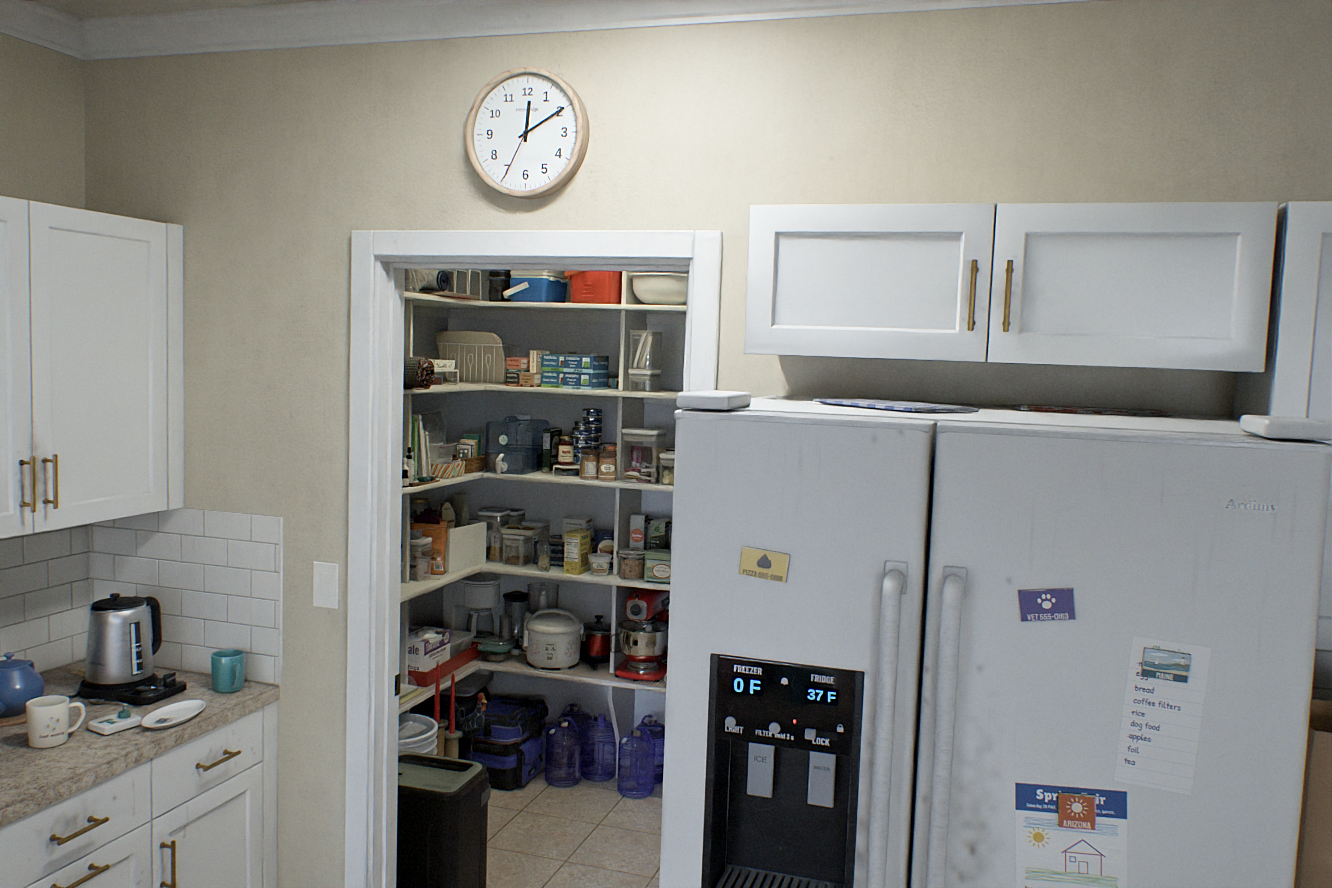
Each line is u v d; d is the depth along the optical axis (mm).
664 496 4687
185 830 2606
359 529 2770
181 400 2916
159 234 2808
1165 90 2157
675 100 2458
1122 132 2186
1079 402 2246
